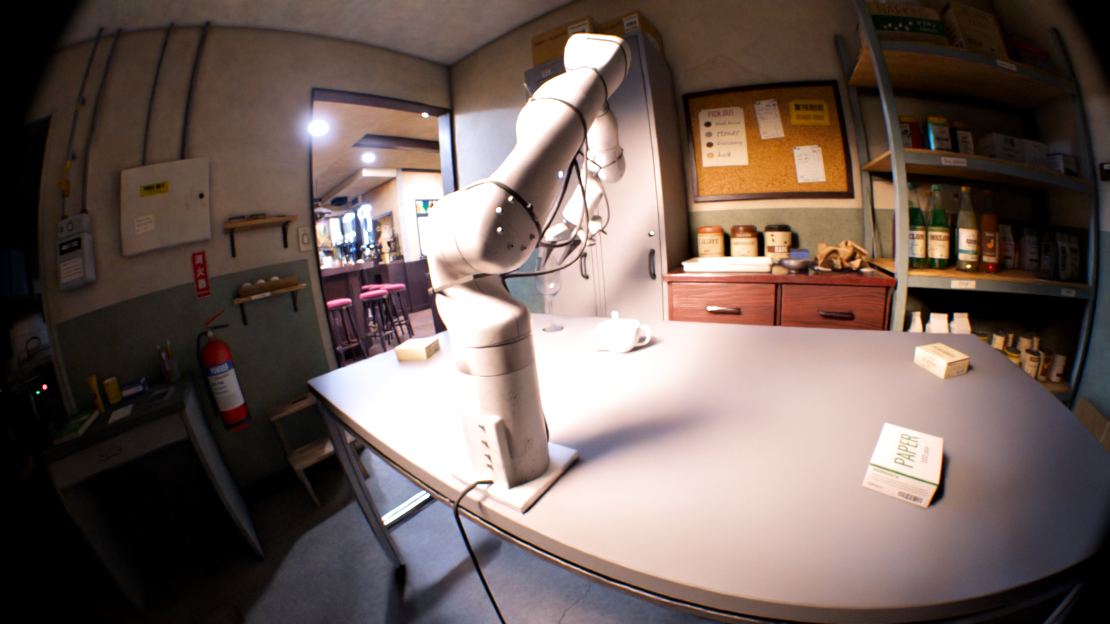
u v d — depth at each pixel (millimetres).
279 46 1003
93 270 388
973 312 784
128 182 486
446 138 2123
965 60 389
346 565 842
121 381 527
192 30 539
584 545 277
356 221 6470
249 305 1132
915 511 193
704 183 1356
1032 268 480
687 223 1437
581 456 424
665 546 263
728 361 674
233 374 972
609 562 257
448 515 1175
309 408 1391
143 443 432
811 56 959
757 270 973
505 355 332
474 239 287
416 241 5722
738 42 1106
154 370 693
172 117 635
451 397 628
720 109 1230
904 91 767
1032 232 463
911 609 106
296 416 1323
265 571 686
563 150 367
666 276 1092
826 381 511
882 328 760
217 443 934
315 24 1070
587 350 841
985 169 443
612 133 668
